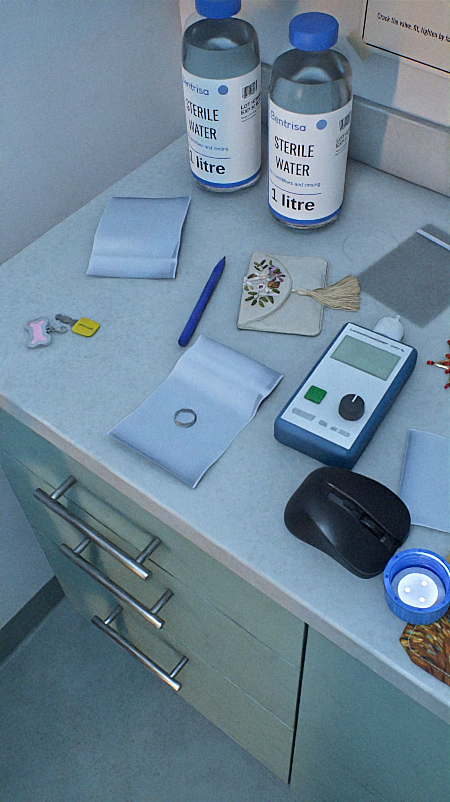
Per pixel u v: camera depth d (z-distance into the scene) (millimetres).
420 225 882
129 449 694
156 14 977
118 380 747
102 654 1465
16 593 1383
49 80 889
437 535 630
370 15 838
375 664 581
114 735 1371
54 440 729
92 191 1038
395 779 812
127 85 996
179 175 958
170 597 888
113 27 930
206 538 638
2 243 951
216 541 633
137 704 1404
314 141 780
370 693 689
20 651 1473
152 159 982
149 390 738
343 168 833
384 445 688
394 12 818
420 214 895
